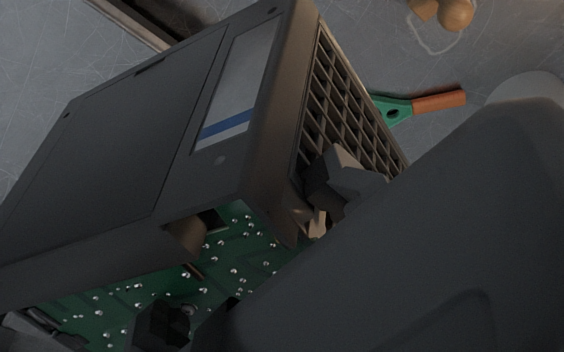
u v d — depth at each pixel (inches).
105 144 8.46
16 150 22.00
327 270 4.73
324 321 4.39
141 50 19.42
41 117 21.03
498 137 4.11
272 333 4.79
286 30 7.68
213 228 7.57
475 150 4.24
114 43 19.18
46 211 7.96
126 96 9.42
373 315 4.05
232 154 6.12
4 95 20.28
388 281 4.13
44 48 19.13
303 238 6.45
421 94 25.06
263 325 4.95
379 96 24.87
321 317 4.45
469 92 25.16
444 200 4.19
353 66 23.85
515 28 23.13
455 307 3.69
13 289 7.75
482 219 3.81
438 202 4.23
